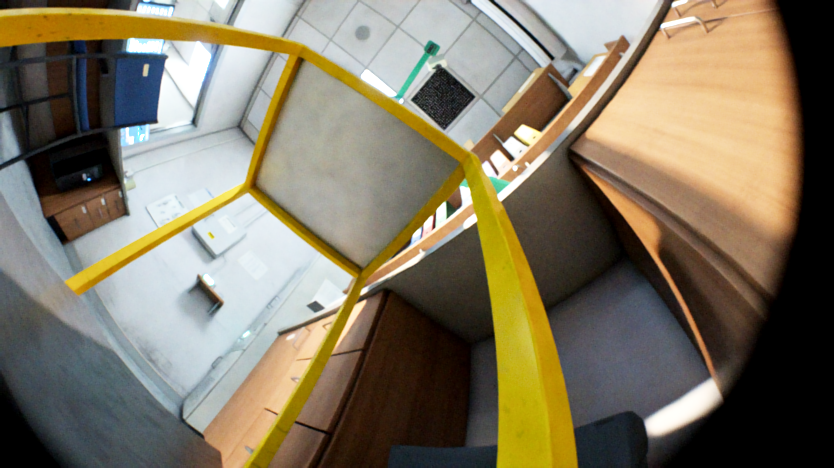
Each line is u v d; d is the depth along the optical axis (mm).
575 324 375
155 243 423
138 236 1389
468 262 553
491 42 1974
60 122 806
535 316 109
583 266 430
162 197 1817
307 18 2558
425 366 487
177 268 1485
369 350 461
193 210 565
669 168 132
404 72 2379
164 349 934
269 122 660
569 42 1135
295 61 577
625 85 283
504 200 479
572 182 405
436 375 473
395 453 163
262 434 305
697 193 80
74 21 101
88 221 992
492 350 548
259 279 1967
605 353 232
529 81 1425
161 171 1986
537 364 73
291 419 262
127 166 1686
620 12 540
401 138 570
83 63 432
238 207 2431
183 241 1698
